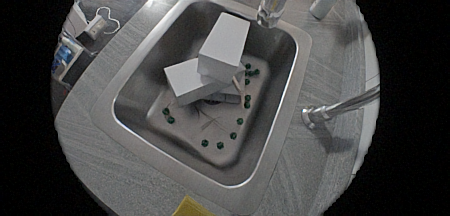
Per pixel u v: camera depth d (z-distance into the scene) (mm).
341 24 398
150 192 234
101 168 243
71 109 280
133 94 351
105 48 338
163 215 222
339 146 244
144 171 247
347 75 310
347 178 194
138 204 225
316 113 257
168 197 233
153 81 409
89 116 277
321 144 272
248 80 483
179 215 209
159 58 387
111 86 301
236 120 454
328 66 338
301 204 231
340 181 198
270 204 233
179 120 449
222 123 450
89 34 1337
